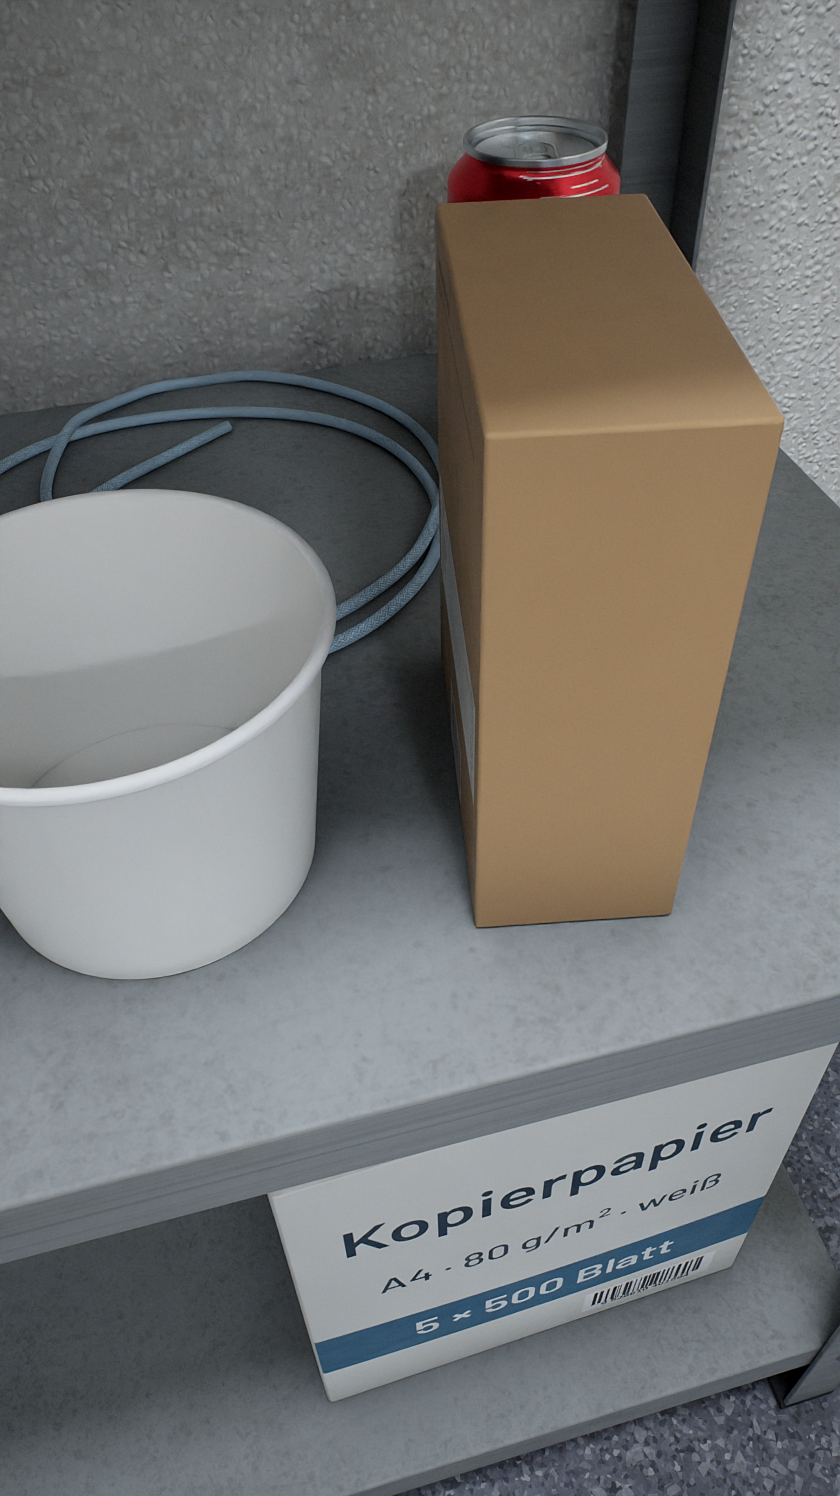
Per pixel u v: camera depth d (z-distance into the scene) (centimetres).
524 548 21.2
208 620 32.5
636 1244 51.0
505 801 26.4
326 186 51.0
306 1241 40.3
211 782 24.1
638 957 29.3
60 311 51.8
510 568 21.5
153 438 49.9
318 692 27.3
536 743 25.0
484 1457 53.6
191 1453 53.3
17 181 47.6
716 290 59.7
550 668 23.5
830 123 55.0
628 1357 55.8
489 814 26.7
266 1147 26.1
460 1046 27.5
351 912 30.6
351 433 49.7
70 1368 56.1
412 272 54.8
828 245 59.6
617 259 25.0
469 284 24.2
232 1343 56.7
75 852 24.3
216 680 33.9
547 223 26.7
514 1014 28.1
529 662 23.3
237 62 46.7
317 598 27.6
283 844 28.3
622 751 25.4
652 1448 61.5
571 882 28.8
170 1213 27.2
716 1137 44.8
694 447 19.9
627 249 25.4
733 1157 47.0
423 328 56.9
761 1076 42.0
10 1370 56.1
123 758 34.1
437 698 36.8
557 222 26.7
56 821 23.3
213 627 32.6
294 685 24.4
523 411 20.0
